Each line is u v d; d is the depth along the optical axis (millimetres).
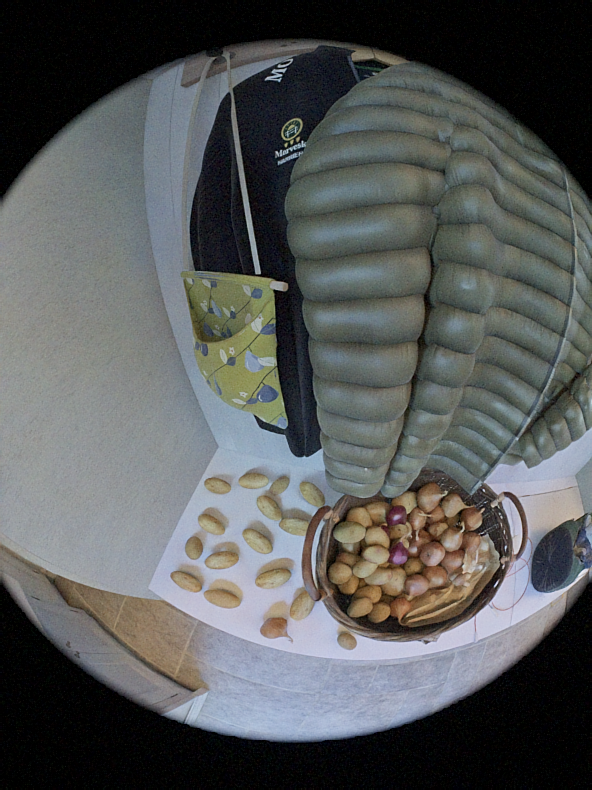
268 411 435
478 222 119
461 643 180
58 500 213
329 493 700
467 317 183
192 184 278
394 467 365
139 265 372
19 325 133
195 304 447
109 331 344
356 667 379
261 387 393
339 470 358
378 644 281
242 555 540
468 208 115
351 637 299
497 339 243
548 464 457
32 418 180
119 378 392
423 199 141
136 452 453
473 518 402
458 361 214
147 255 384
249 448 803
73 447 273
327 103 109
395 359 225
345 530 439
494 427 305
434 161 104
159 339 499
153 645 378
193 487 706
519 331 208
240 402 425
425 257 175
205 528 569
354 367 256
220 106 114
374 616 293
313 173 157
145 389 476
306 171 160
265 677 352
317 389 306
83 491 283
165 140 190
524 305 184
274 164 203
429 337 232
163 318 497
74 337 261
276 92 98
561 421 217
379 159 121
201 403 707
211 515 641
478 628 196
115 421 388
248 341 332
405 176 122
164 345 521
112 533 338
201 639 497
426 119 67
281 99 111
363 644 291
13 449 129
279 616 388
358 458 322
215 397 665
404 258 174
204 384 641
